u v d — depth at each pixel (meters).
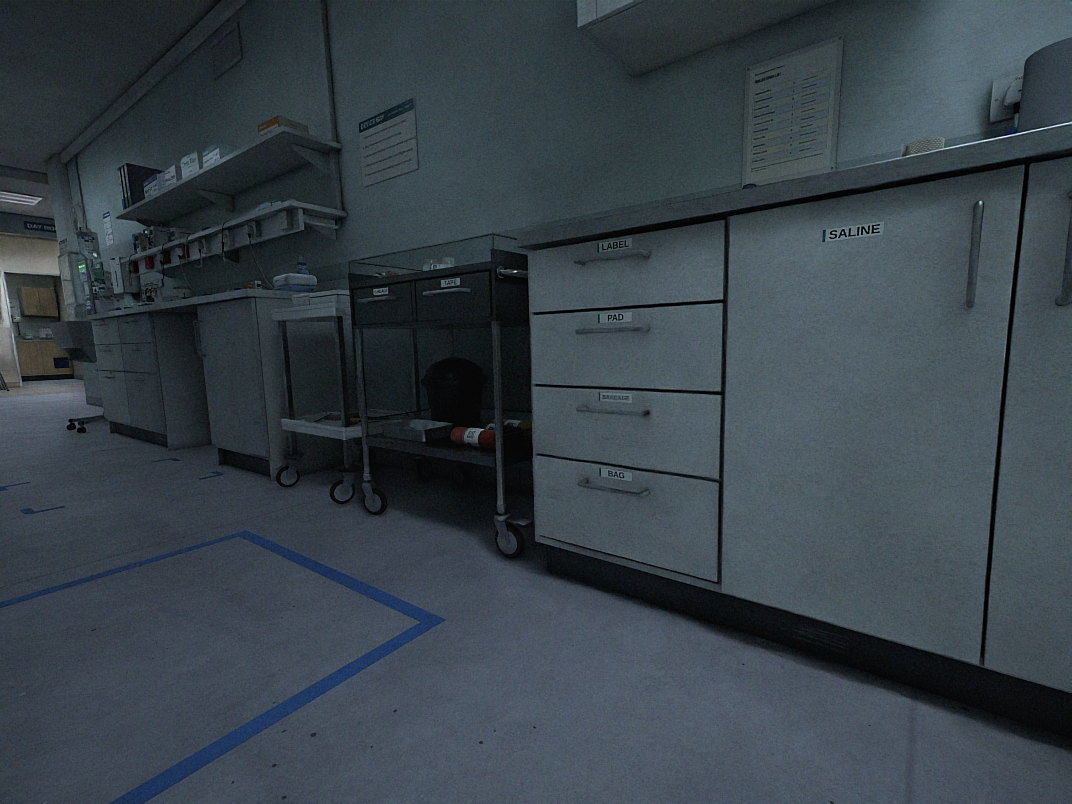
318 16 2.576
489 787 0.740
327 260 2.836
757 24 1.401
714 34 1.439
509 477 2.186
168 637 1.149
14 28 3.396
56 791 0.765
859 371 0.865
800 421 0.928
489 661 1.025
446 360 1.945
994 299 0.755
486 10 1.984
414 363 2.287
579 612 1.199
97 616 1.251
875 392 0.855
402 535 1.708
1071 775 0.752
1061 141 0.689
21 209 7.184
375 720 0.876
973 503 0.796
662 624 1.142
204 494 2.256
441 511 1.940
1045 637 0.766
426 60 2.206
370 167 2.507
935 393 0.808
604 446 1.192
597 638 1.094
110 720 0.902
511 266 1.462
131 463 2.915
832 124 1.345
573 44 1.777
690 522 1.084
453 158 2.177
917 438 0.828
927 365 0.810
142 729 0.877
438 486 2.280
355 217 2.637
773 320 0.936
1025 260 0.732
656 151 1.641
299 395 2.525
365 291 1.773
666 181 1.632
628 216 1.067
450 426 1.837
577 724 0.854
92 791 0.761
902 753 0.788
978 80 1.179
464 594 1.298
